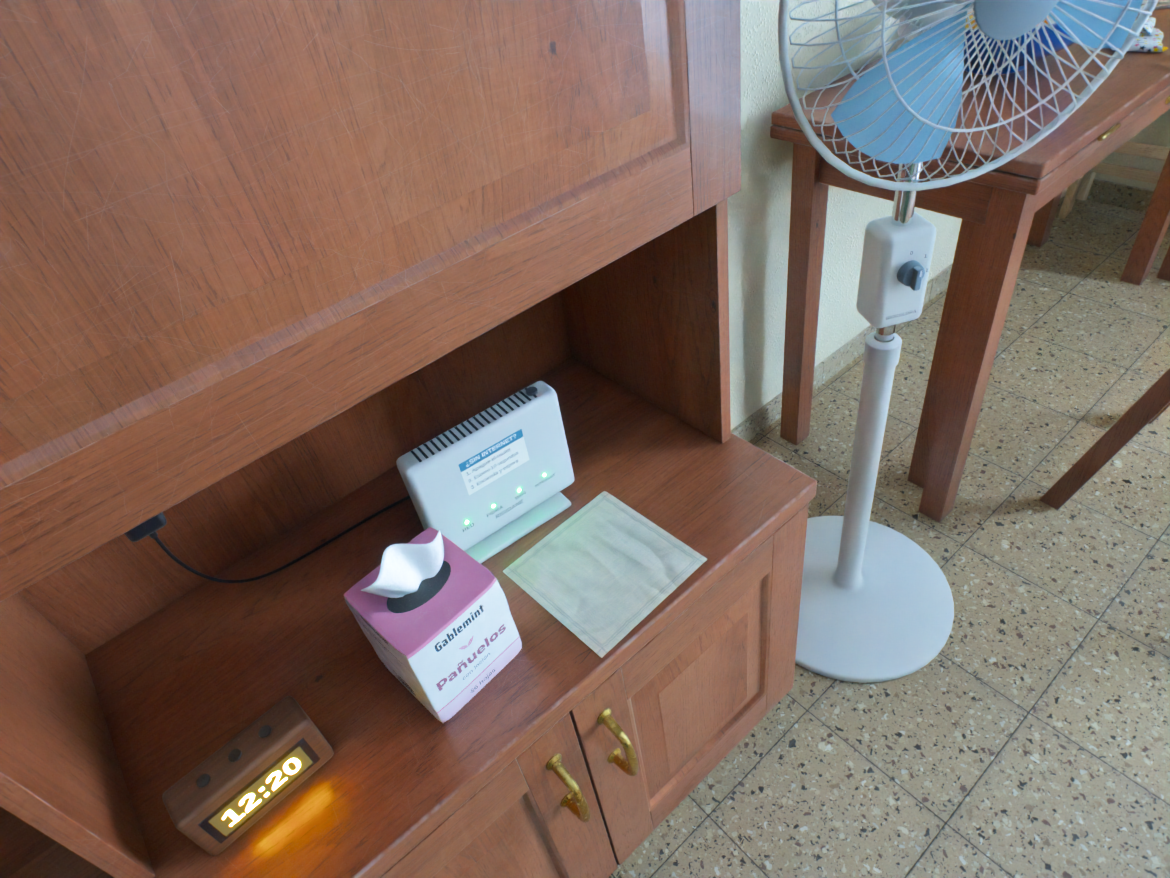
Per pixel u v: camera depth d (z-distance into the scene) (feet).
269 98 1.410
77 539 1.535
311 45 1.417
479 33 1.624
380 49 1.503
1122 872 3.349
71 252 1.312
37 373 1.360
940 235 6.520
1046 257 7.184
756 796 3.824
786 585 3.269
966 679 4.130
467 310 1.928
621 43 1.879
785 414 5.628
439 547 2.333
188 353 1.535
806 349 5.156
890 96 4.086
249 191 1.459
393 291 1.765
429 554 2.306
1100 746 3.764
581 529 2.952
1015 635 4.285
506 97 1.735
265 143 1.440
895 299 3.128
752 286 4.983
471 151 1.737
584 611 2.652
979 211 3.708
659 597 2.651
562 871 3.057
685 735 3.279
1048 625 4.302
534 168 1.879
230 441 1.660
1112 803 3.563
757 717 3.819
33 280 1.294
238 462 1.695
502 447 2.759
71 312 1.352
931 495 4.894
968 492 5.131
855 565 4.367
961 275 4.146
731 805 3.808
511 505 2.942
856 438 3.774
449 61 1.608
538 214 1.951
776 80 4.238
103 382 1.450
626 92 1.958
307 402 1.742
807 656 4.309
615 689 2.631
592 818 3.001
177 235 1.410
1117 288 6.644
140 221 1.360
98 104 1.245
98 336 1.398
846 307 5.974
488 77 1.684
